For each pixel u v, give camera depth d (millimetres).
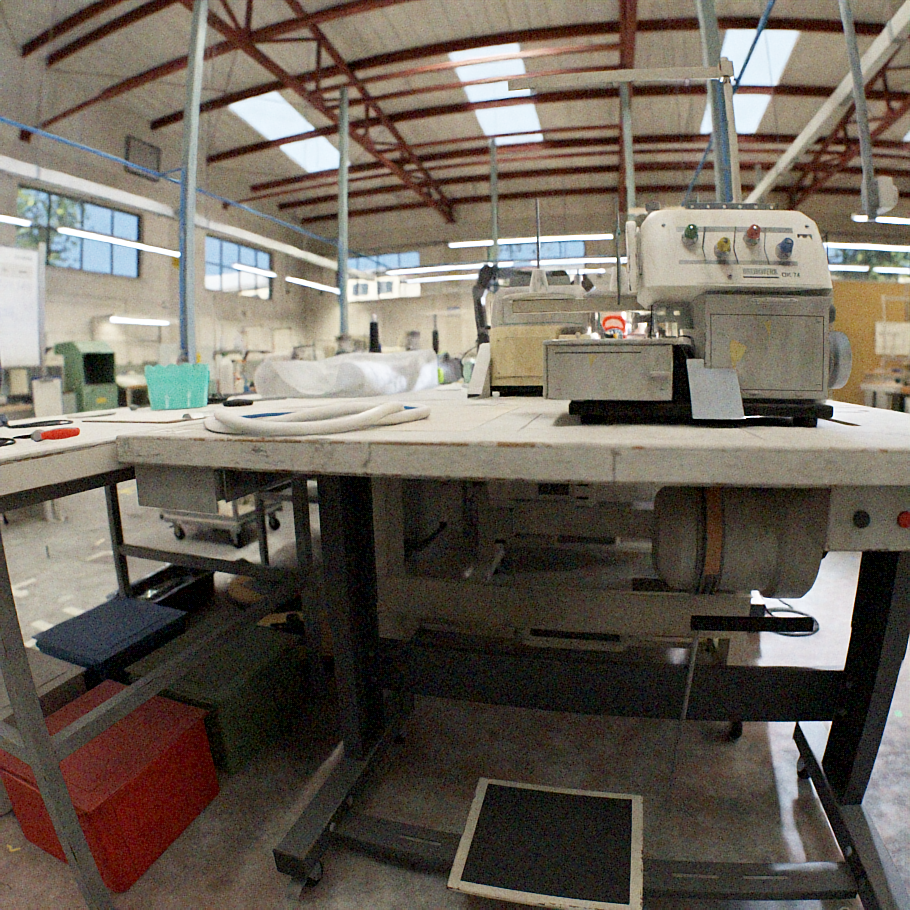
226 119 8017
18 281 2715
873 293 6175
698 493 740
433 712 1318
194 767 917
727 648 1228
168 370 1393
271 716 1185
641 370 630
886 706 693
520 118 8401
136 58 6096
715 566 709
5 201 5523
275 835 884
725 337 638
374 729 1063
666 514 759
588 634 1486
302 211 12323
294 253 5035
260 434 642
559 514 2086
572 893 667
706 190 10303
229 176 9995
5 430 939
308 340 13254
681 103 7494
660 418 745
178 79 6767
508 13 5816
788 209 9958
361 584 1036
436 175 10563
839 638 1510
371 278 6795
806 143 2301
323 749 1159
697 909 691
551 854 737
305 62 6730
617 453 505
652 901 721
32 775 709
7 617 558
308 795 1003
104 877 691
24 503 596
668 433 573
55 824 591
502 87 7513
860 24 4998
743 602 1192
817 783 824
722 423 666
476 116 8295
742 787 959
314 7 5596
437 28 6128
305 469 594
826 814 759
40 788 583
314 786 1031
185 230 3424
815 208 9857
